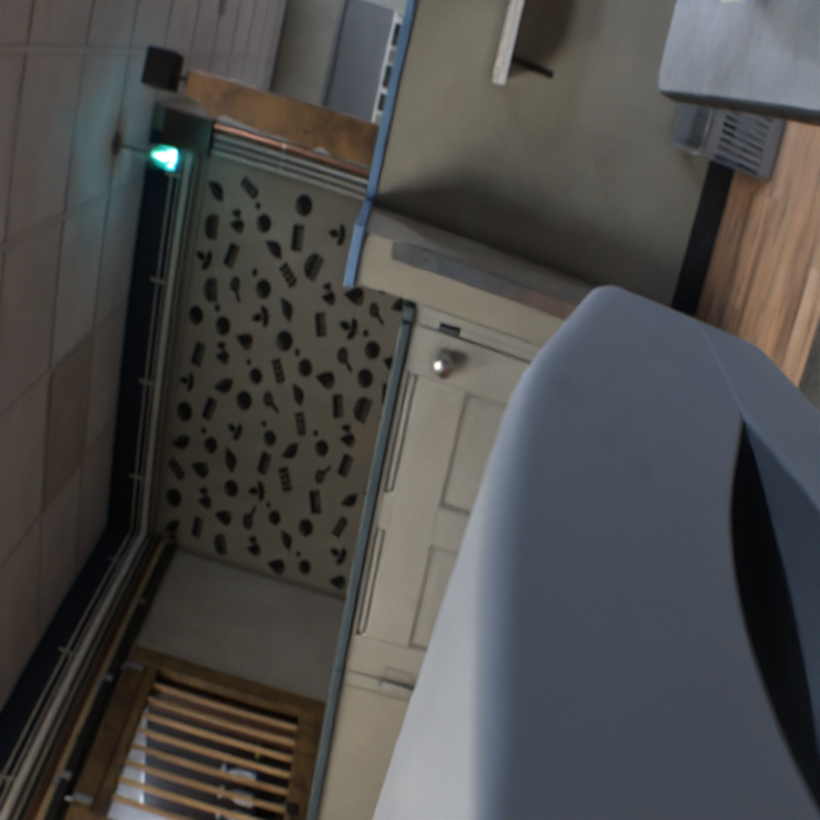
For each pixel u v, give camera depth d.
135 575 4.783
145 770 3.532
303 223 4.621
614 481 0.075
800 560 0.090
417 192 2.689
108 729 3.607
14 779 3.178
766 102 0.659
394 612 2.630
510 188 2.713
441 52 2.546
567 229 2.776
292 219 4.606
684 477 0.080
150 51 2.472
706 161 2.737
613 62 2.603
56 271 3.377
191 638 4.520
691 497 0.078
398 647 2.673
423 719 0.079
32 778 3.230
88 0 2.985
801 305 2.162
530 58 2.578
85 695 3.756
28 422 3.379
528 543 0.066
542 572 0.064
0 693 3.483
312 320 4.811
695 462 0.083
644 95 2.647
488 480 0.073
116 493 5.026
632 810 0.054
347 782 2.832
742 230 2.614
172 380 4.832
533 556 0.065
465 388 2.415
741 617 0.069
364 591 2.600
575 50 2.581
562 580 0.064
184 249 4.550
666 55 0.956
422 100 2.592
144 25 3.776
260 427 4.989
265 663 4.593
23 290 3.040
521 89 2.609
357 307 4.814
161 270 4.611
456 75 2.575
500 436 0.078
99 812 3.208
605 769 0.055
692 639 0.065
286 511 5.183
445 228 2.737
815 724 0.086
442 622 0.082
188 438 4.961
